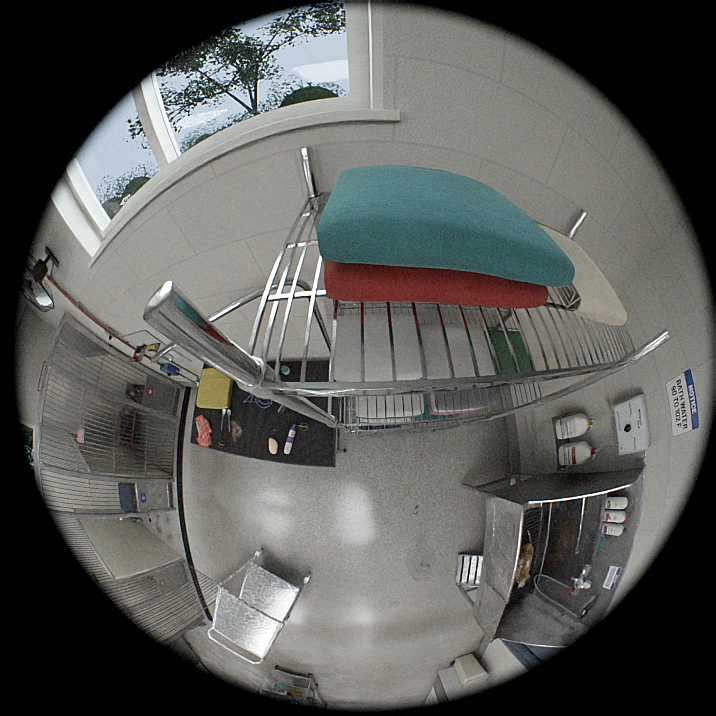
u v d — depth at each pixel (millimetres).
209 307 675
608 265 347
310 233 247
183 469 1466
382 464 1608
